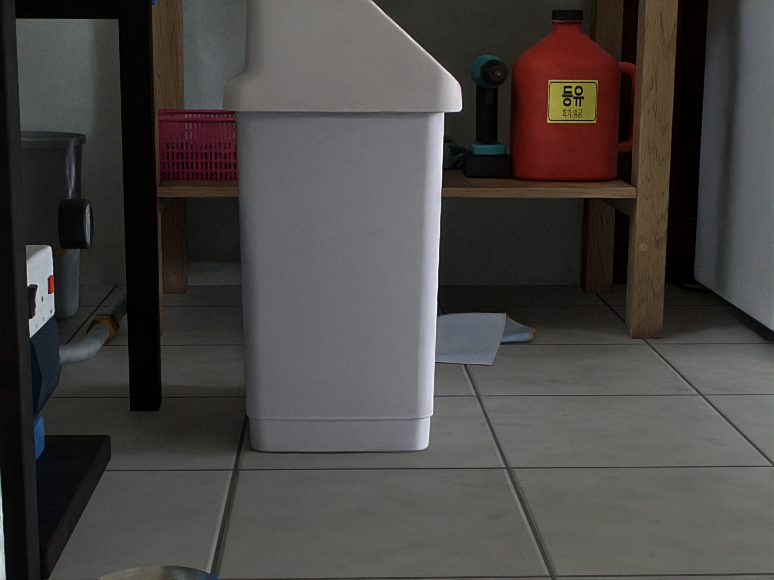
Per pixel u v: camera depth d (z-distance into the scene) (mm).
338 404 1497
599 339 2097
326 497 1368
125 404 1707
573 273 2553
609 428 1618
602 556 1218
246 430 1598
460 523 1298
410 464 1476
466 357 1962
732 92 2163
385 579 1162
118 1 1578
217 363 1924
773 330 1973
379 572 1177
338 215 1451
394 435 1512
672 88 2026
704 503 1359
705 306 2362
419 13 2447
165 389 1780
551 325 2196
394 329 1482
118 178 2480
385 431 1510
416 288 1475
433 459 1494
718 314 2294
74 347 1418
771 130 1973
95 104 2453
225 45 2443
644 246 2071
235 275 2525
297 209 1449
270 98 1409
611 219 2447
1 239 906
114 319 1554
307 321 1476
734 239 2153
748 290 2081
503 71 2079
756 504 1357
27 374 947
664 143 2042
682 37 2518
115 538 1252
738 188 2132
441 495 1377
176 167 2106
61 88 2444
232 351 1998
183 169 2108
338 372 1489
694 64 2529
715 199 2259
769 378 1863
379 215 1454
